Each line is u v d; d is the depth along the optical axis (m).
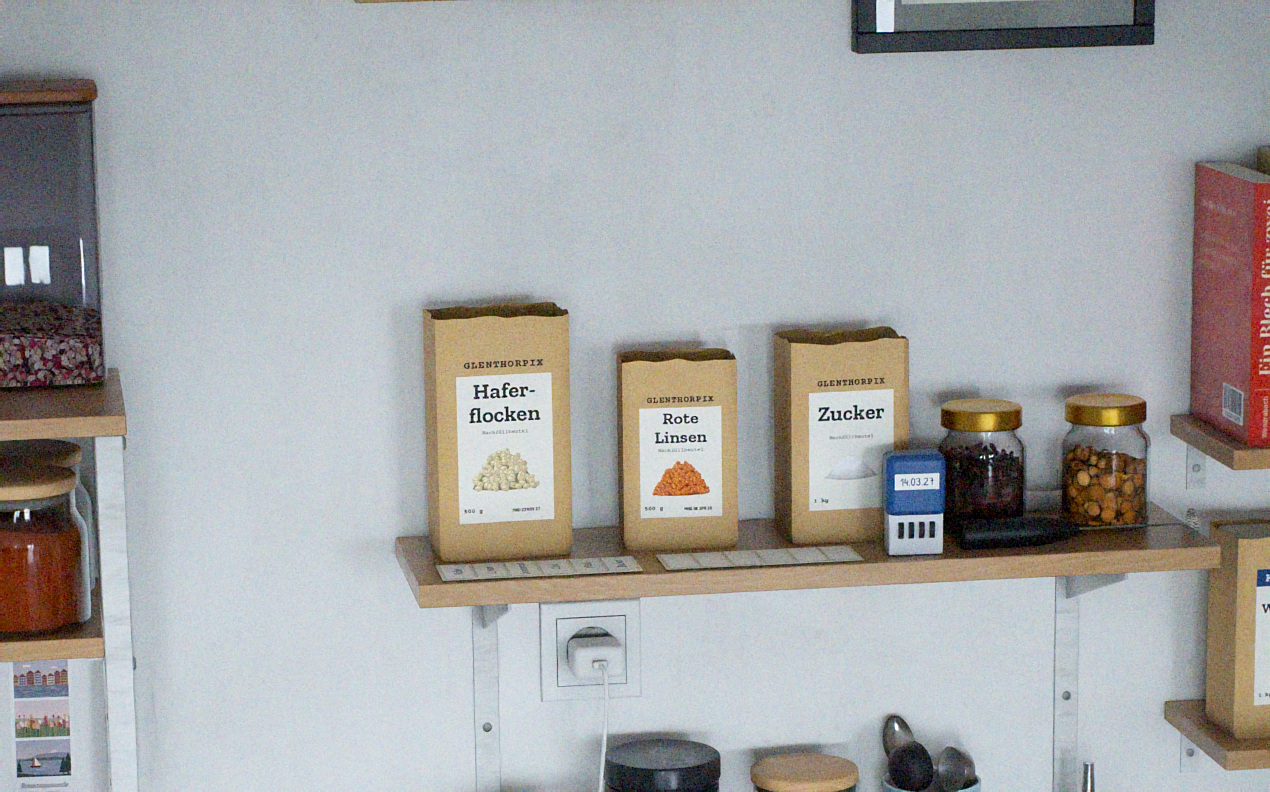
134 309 2.804
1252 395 2.783
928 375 2.902
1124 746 2.996
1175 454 2.945
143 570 2.851
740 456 2.896
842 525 2.808
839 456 2.796
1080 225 2.892
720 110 2.832
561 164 2.824
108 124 2.770
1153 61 2.870
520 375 2.750
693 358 2.821
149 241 2.794
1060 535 2.784
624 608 2.901
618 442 2.822
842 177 2.857
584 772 2.937
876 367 2.785
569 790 2.939
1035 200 2.882
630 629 2.906
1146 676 2.984
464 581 2.709
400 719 2.906
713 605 2.921
